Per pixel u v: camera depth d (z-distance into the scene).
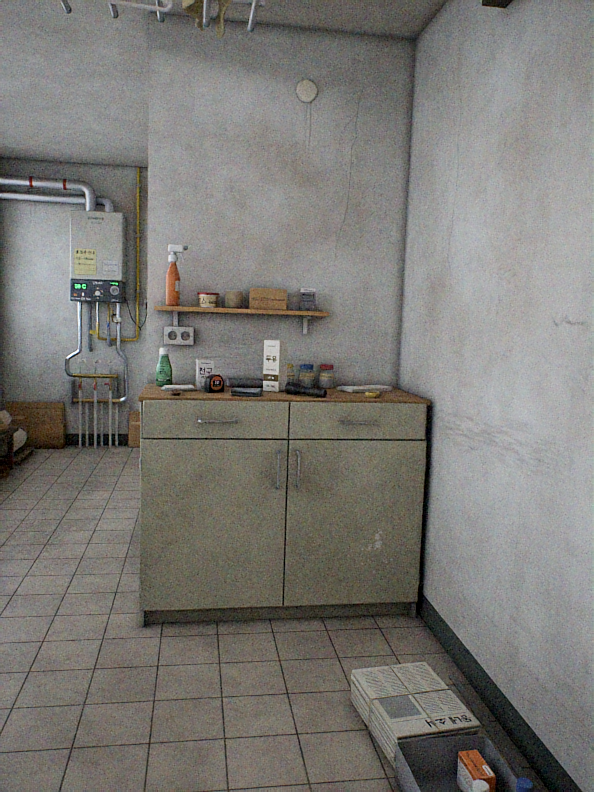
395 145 2.826
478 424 2.112
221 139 2.717
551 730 1.659
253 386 2.740
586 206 1.544
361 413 2.460
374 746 1.817
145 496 2.377
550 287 1.696
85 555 3.146
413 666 2.050
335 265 2.850
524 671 1.797
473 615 2.127
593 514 1.499
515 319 1.879
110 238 5.256
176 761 1.729
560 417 1.640
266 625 2.501
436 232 2.510
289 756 1.764
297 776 1.688
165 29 2.635
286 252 2.812
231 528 2.439
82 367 5.585
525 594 1.798
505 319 1.939
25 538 3.348
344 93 2.769
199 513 2.414
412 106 2.815
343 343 2.897
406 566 2.561
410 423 2.493
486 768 1.608
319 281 2.848
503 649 1.920
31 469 4.765
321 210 2.813
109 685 2.067
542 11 1.757
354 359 2.913
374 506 2.512
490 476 2.021
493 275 2.022
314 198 2.802
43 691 2.023
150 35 2.629
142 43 2.923
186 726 1.876
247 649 2.318
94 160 5.270
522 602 1.814
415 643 2.402
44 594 2.704
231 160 2.733
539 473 1.735
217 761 1.734
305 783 1.664
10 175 5.180
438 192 2.495
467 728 1.760
